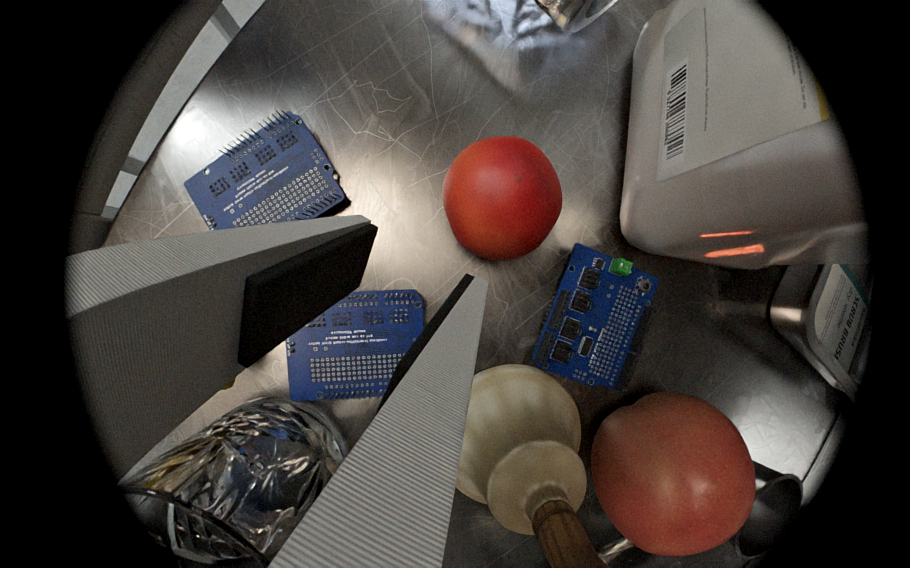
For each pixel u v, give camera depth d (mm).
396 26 180
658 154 159
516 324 193
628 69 197
